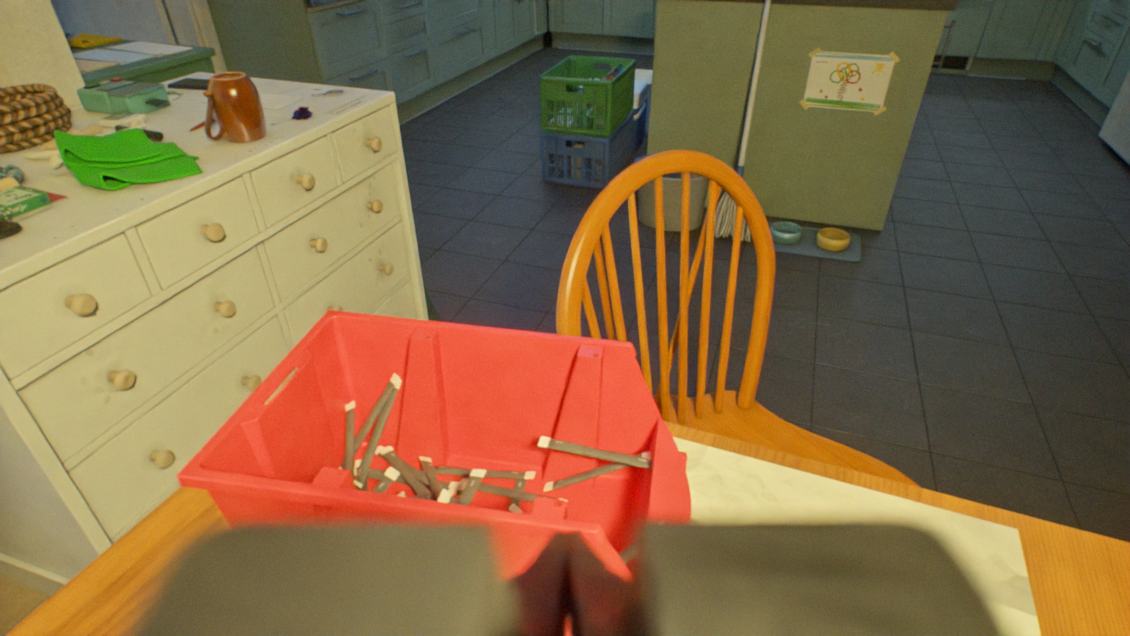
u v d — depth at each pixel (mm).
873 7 2379
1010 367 2011
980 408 1854
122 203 1045
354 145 1506
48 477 975
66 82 1521
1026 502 1572
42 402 964
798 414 1833
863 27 2426
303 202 1380
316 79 3260
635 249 928
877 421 1809
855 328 2189
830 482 632
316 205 1422
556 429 593
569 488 617
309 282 1476
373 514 436
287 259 1394
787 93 2633
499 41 5013
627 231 2809
